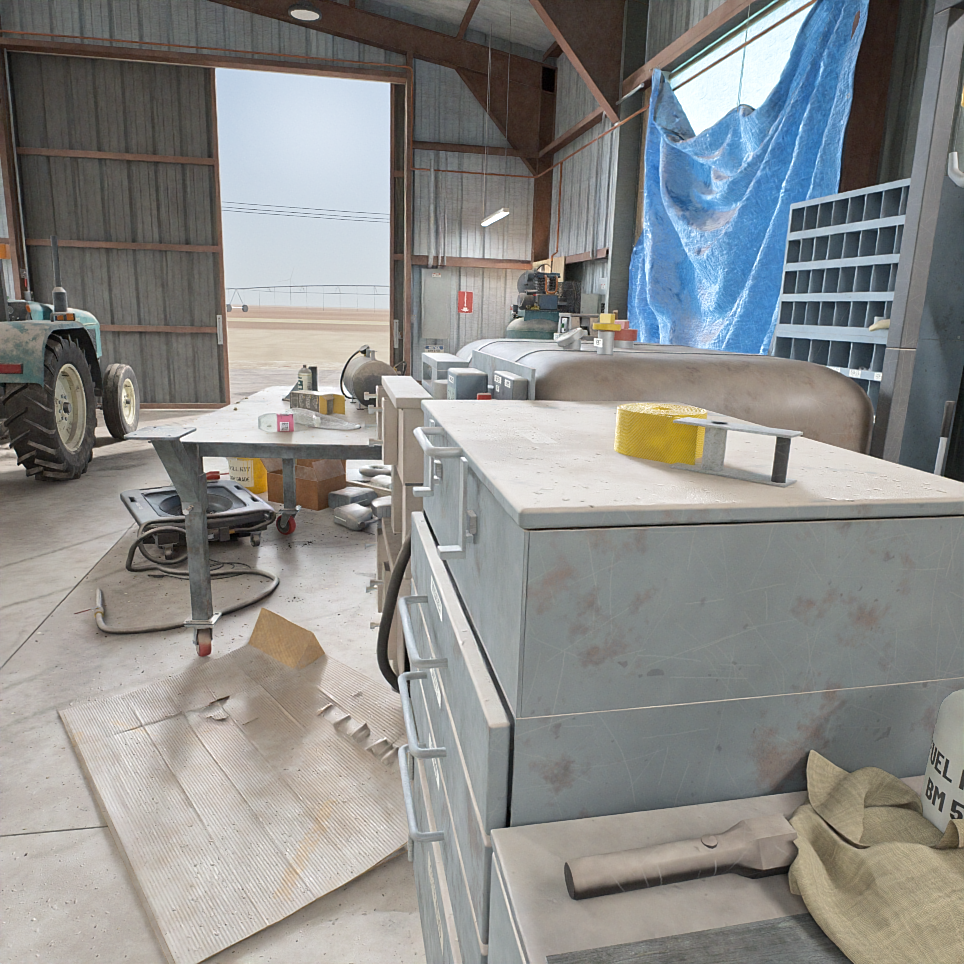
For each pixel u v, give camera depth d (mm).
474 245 9214
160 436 2213
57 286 6018
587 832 628
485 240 9223
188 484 2490
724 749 675
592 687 629
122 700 2428
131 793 1971
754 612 645
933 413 2913
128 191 8401
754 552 630
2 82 7667
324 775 2047
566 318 3105
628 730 647
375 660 2804
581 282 7317
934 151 1301
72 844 1792
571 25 6150
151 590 3404
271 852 1779
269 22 8154
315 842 1812
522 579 591
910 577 672
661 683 642
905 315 1369
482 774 659
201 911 1597
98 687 2533
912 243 1346
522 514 574
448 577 968
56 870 1707
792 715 682
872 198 2985
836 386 1469
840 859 579
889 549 659
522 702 618
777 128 3987
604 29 6212
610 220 7162
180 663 2725
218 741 2227
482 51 8590
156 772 2067
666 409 833
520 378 1308
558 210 8073
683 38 5165
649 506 596
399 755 1088
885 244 2934
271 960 1494
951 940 509
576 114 8155
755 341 4286
